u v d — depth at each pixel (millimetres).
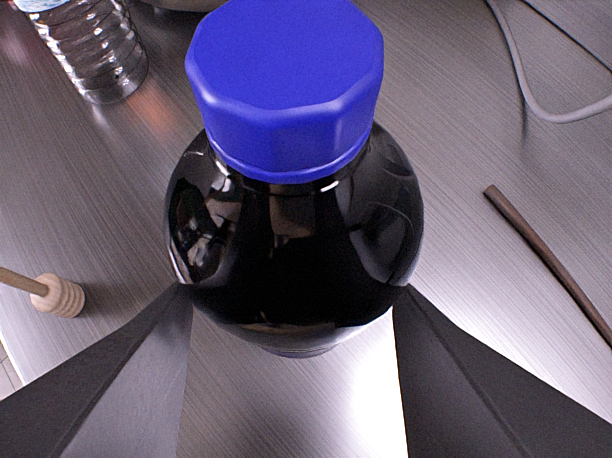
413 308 89
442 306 195
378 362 185
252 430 174
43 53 264
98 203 216
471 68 253
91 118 238
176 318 91
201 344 188
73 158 227
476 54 259
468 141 231
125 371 64
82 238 208
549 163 226
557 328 190
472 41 264
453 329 78
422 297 93
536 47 265
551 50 265
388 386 181
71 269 201
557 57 262
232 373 184
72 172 223
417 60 254
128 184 220
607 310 192
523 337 188
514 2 286
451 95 244
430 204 215
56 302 170
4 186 221
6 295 195
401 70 251
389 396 180
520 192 219
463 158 226
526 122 237
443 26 269
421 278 200
